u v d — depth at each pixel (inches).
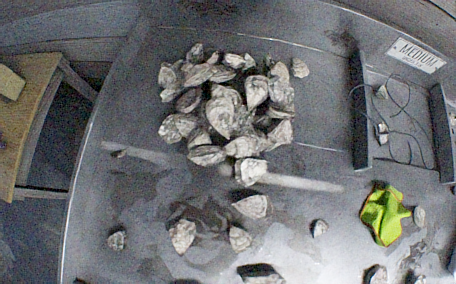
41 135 54.85
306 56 20.09
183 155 17.22
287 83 15.66
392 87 20.04
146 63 19.85
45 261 43.36
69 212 13.55
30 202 48.45
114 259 14.64
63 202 49.06
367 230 15.24
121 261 14.63
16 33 24.37
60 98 58.58
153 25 21.22
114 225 15.50
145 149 17.36
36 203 48.50
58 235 46.17
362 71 17.32
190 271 14.58
